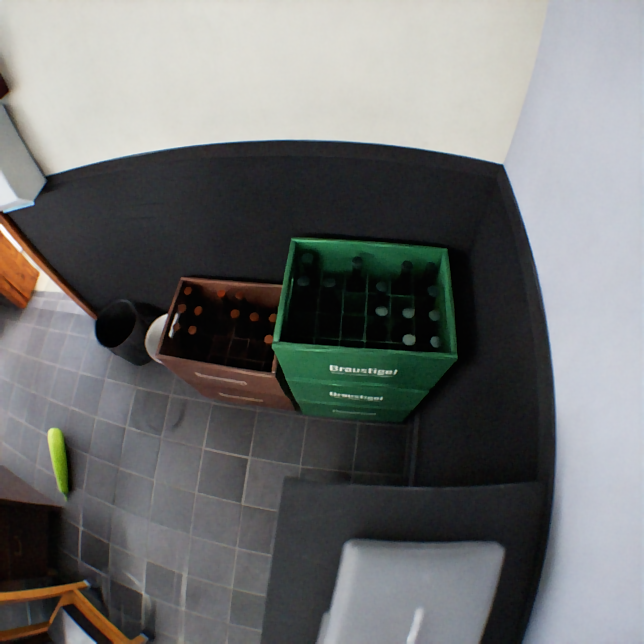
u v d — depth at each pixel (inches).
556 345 15.86
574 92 11.26
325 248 35.47
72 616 26.43
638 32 4.34
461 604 8.86
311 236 36.42
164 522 46.97
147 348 53.37
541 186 17.51
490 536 12.68
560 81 12.27
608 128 9.35
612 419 9.83
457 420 32.55
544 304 17.69
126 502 48.27
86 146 25.35
